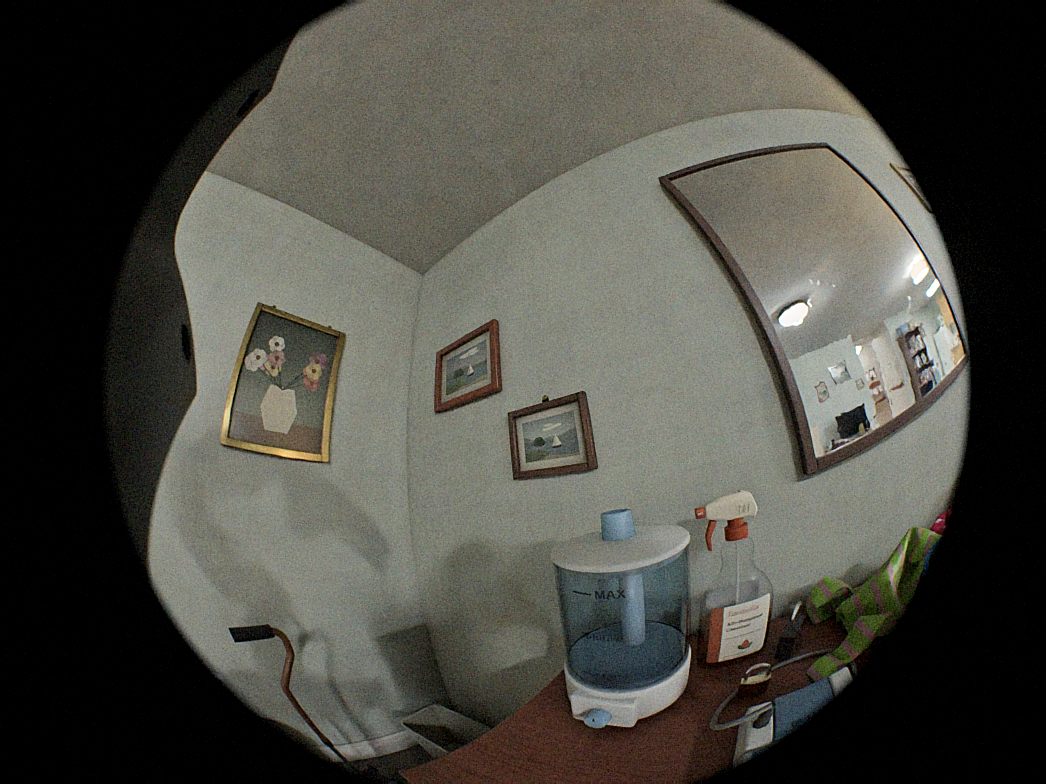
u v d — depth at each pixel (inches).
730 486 13.30
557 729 4.52
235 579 8.67
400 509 30.86
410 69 11.37
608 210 24.25
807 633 3.96
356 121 15.78
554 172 30.36
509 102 19.12
